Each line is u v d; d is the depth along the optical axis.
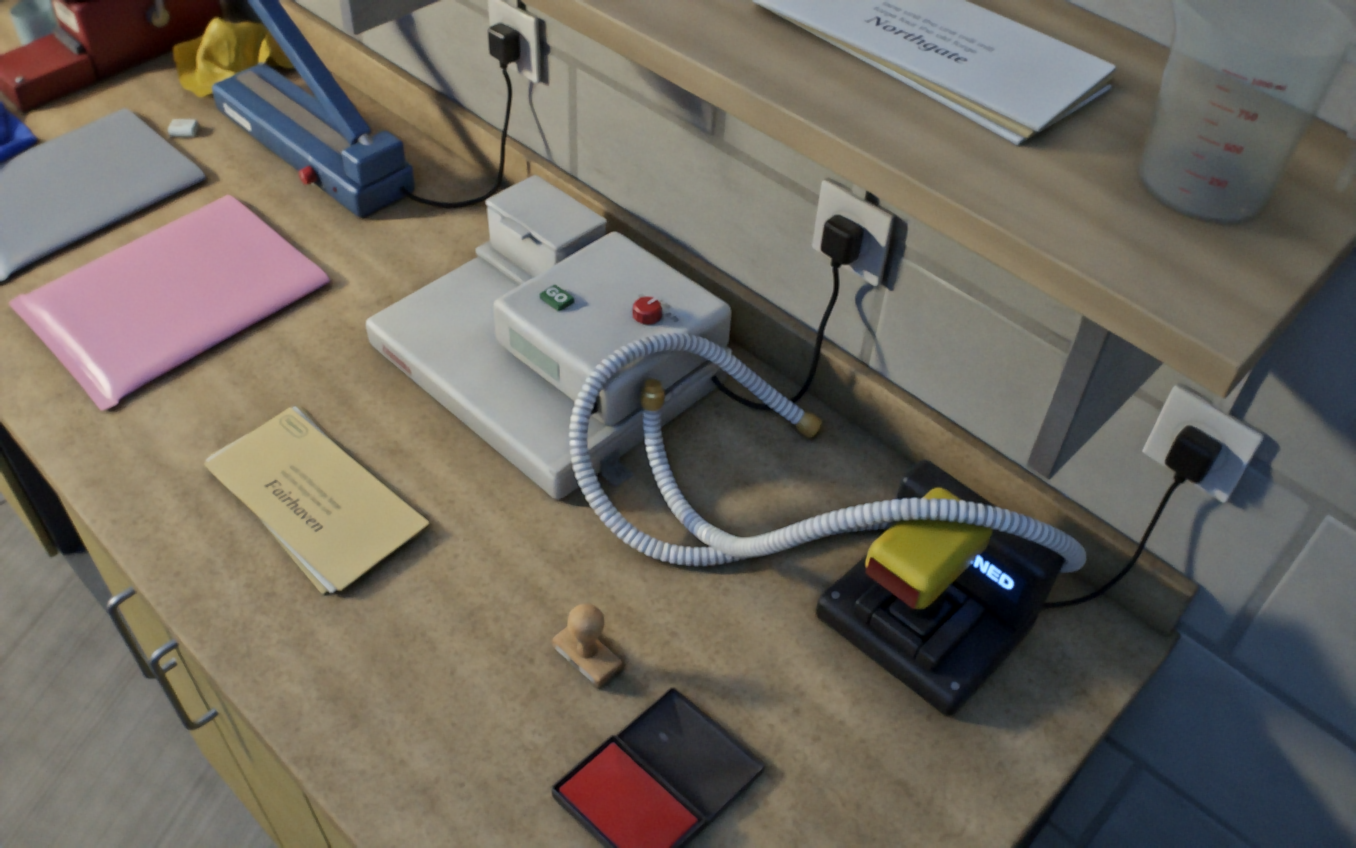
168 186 1.480
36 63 1.618
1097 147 0.720
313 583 1.096
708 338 1.216
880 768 1.000
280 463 1.180
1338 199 0.700
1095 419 0.781
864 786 0.988
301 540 1.117
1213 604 1.066
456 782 0.972
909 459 1.238
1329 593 0.964
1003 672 1.070
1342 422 0.874
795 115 0.725
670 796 0.959
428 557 1.126
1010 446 1.151
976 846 0.954
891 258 1.135
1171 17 0.807
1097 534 1.098
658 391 1.155
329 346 1.314
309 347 1.311
